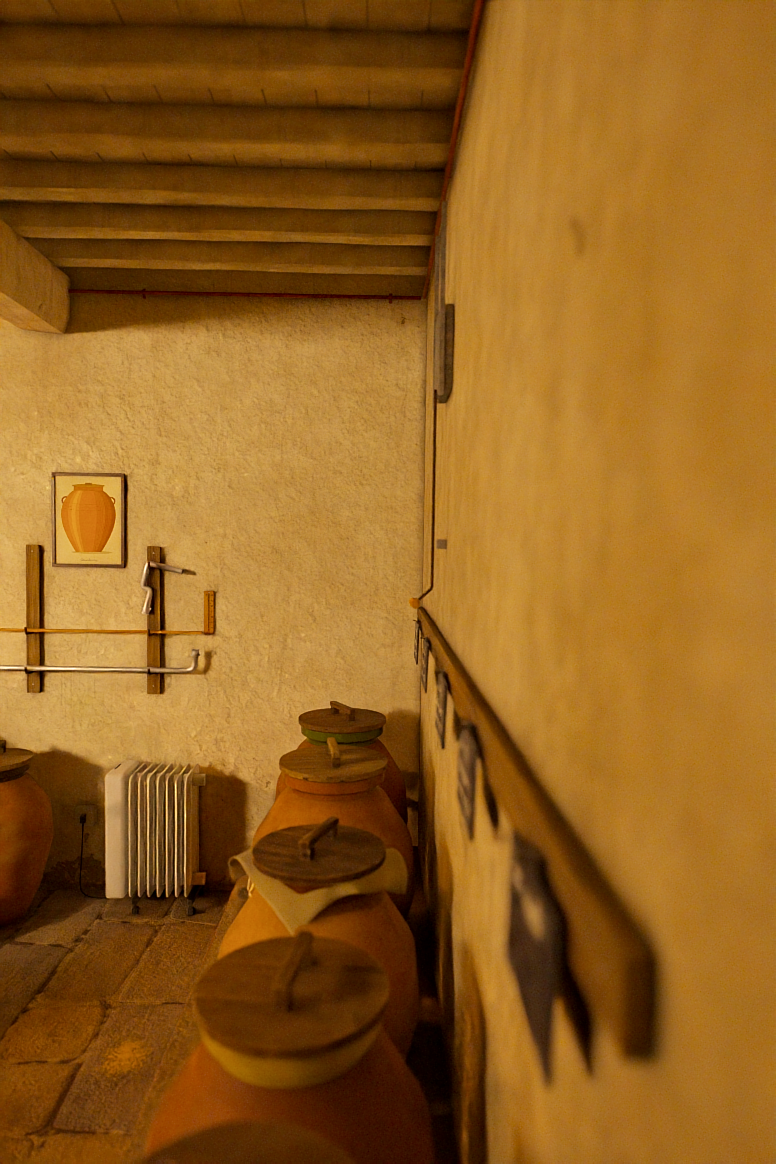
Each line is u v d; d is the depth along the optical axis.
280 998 1.281
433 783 2.719
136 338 3.470
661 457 0.566
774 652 0.401
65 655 3.536
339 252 3.261
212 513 3.513
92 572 3.519
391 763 3.156
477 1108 1.484
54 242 3.226
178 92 2.171
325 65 1.896
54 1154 2.041
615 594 0.670
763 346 0.417
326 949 1.484
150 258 3.243
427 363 3.413
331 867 1.853
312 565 3.530
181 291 3.443
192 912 3.329
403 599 3.544
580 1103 0.753
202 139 2.238
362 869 1.844
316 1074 1.218
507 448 1.252
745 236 0.440
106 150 2.298
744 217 0.442
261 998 1.323
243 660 3.548
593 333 0.751
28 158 2.567
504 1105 1.184
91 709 3.549
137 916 3.321
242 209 2.919
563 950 0.829
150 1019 2.616
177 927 3.235
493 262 1.438
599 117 0.740
